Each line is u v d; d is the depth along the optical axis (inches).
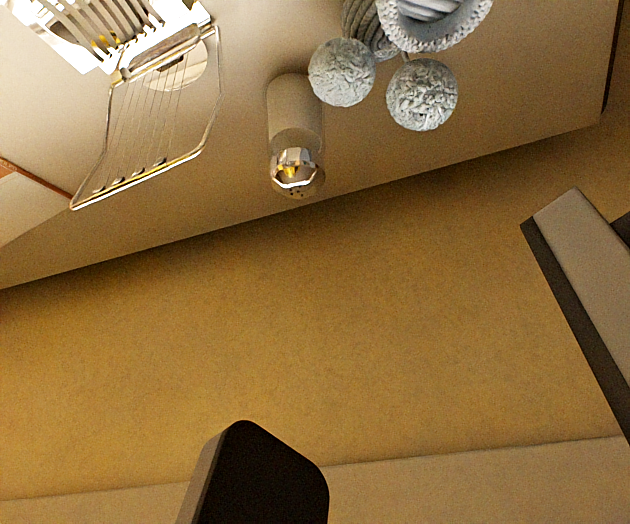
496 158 17.13
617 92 16.57
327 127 14.36
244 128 14.22
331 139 14.79
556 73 13.08
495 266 15.34
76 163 15.13
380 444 14.14
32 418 19.50
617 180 15.16
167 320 19.26
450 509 12.27
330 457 14.50
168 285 20.11
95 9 10.46
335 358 15.90
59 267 20.50
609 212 14.80
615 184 15.13
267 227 19.58
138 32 10.67
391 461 13.32
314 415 15.27
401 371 14.90
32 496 17.77
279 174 11.13
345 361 15.72
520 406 13.26
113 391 18.63
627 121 15.95
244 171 15.85
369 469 13.42
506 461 12.30
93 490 16.95
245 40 11.75
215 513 2.59
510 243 15.50
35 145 14.38
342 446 14.52
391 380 14.89
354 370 15.47
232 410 16.40
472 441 13.30
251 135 14.48
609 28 11.98
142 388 18.19
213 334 18.13
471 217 16.43
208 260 19.93
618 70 16.95
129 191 16.43
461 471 12.57
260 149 15.01
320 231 18.51
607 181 15.27
